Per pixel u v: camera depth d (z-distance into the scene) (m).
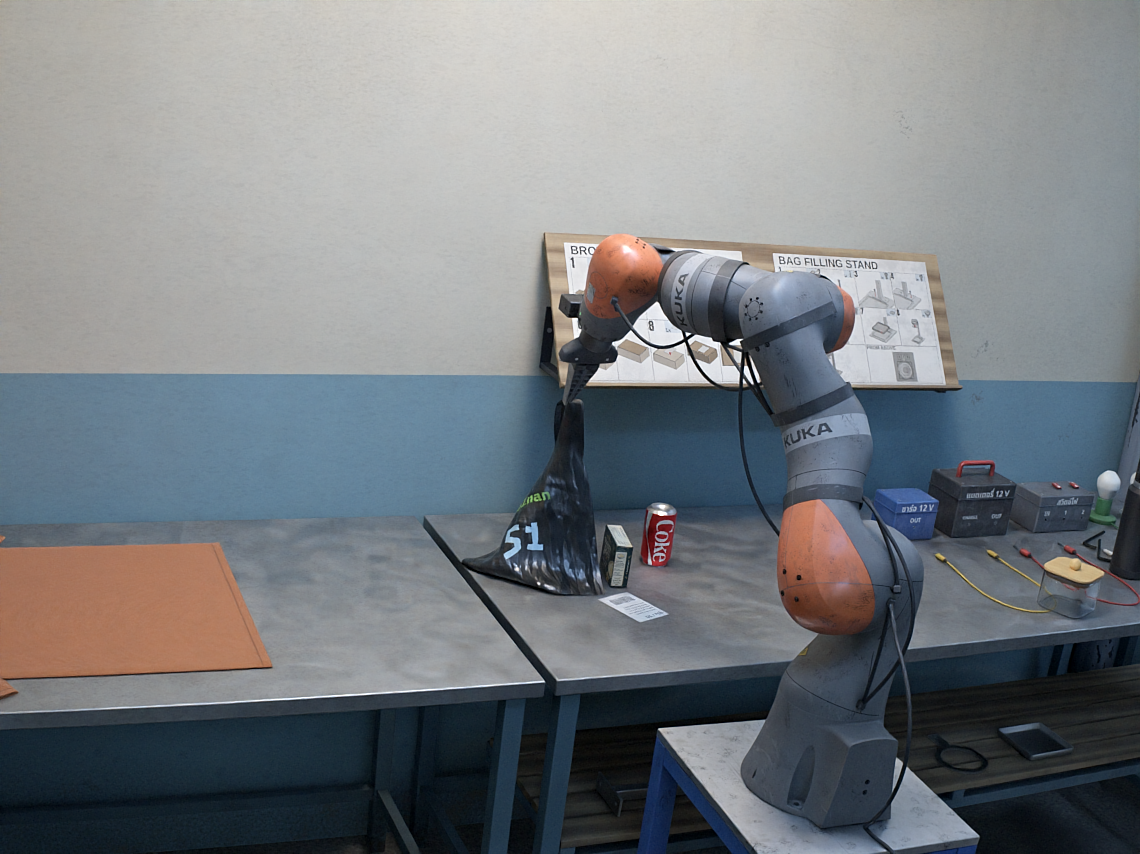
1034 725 3.115
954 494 3.259
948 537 3.277
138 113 2.620
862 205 3.241
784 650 2.594
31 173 2.582
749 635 2.643
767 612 2.755
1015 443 3.626
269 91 2.696
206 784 3.095
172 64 2.614
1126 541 3.111
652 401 3.199
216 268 2.764
